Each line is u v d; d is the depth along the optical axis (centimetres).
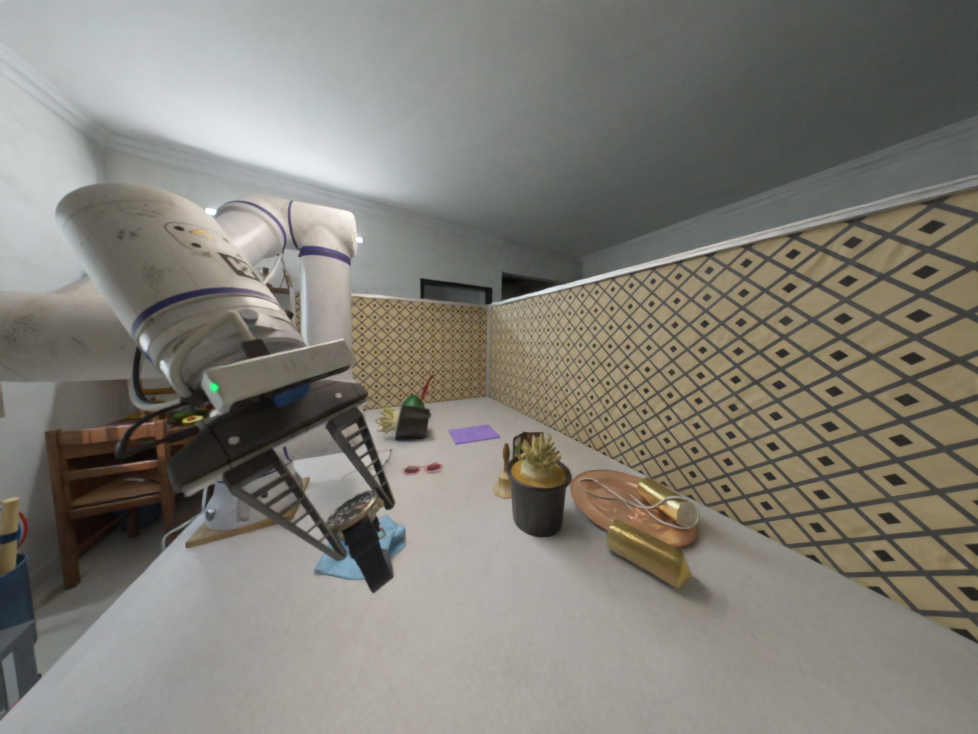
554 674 35.1
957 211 40.1
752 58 118.0
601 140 167.8
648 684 34.2
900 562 45.0
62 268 145.0
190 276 19.5
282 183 214.2
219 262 21.6
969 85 128.8
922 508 43.1
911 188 167.4
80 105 147.6
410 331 169.1
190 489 15.9
